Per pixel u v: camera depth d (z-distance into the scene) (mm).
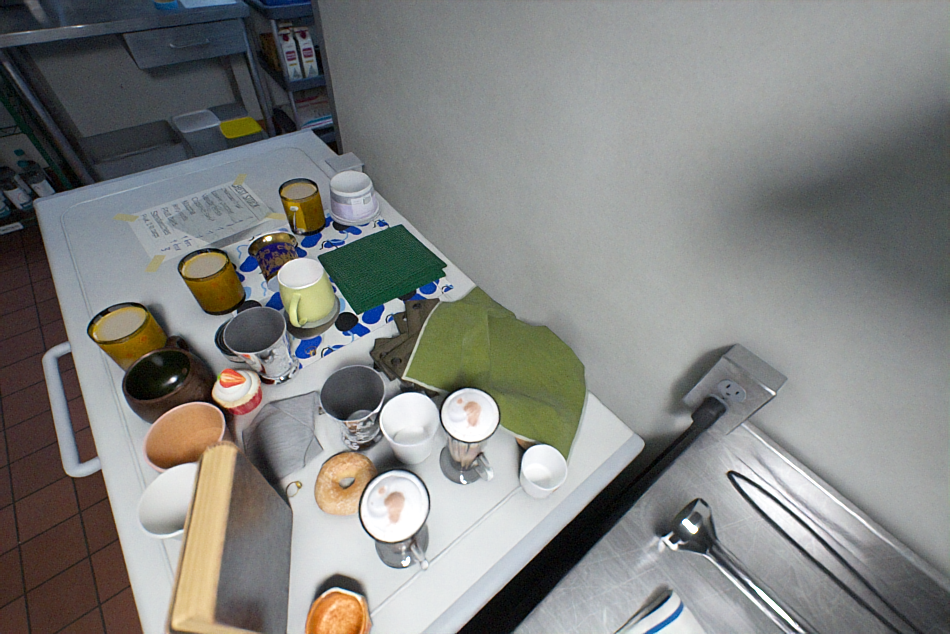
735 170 471
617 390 802
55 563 1227
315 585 519
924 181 359
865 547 526
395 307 817
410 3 777
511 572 544
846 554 544
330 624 485
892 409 454
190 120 2114
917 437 447
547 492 568
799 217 443
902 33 333
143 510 469
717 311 565
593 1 512
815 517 562
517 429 642
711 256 537
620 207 613
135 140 2183
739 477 602
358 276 849
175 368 672
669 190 543
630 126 546
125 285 811
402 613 506
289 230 944
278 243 784
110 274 827
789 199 443
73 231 899
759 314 522
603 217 646
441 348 688
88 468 607
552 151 667
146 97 2286
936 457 441
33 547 1249
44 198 961
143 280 822
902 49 336
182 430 606
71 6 1679
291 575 524
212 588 336
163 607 495
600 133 585
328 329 773
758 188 461
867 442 489
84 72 2076
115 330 638
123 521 551
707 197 509
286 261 776
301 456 612
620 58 517
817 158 409
